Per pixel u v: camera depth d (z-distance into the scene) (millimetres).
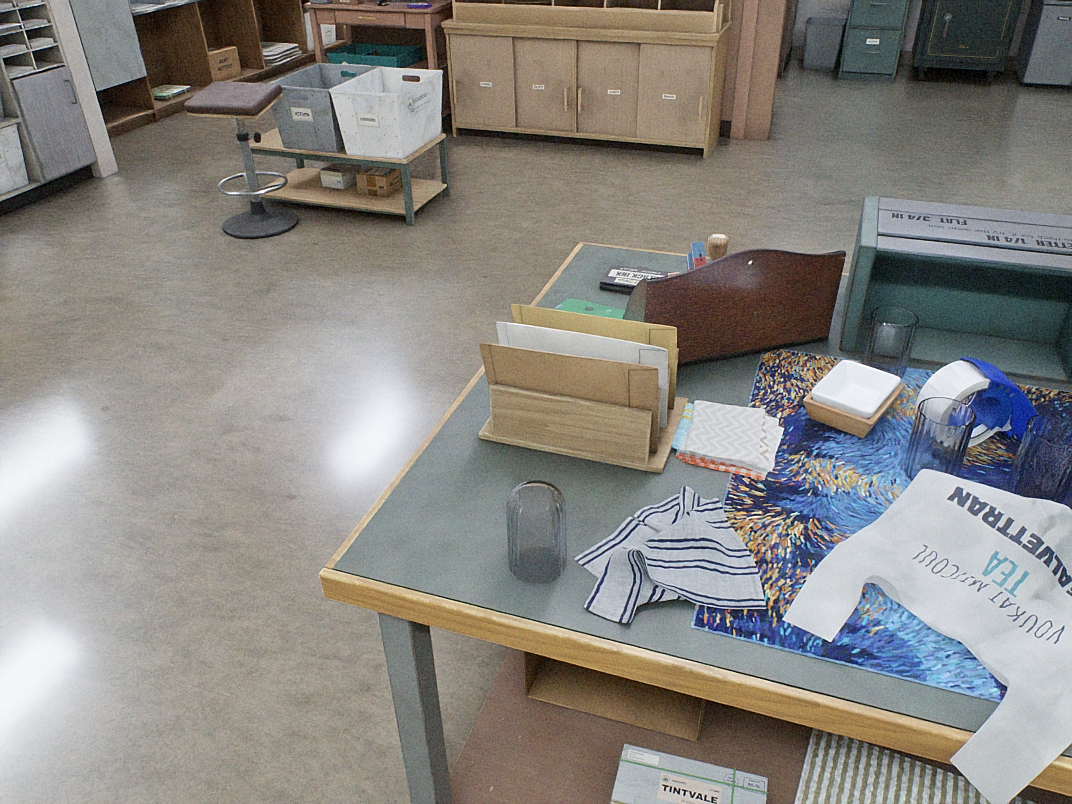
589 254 1683
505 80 4908
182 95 5835
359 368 2887
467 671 1818
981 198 4167
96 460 2470
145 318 3220
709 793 1289
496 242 3790
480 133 5169
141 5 5413
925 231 1291
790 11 6086
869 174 4491
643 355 1066
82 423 2632
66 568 2098
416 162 4773
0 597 2019
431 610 919
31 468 2442
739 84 4898
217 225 4011
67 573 2084
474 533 1003
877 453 1121
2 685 1805
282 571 2079
